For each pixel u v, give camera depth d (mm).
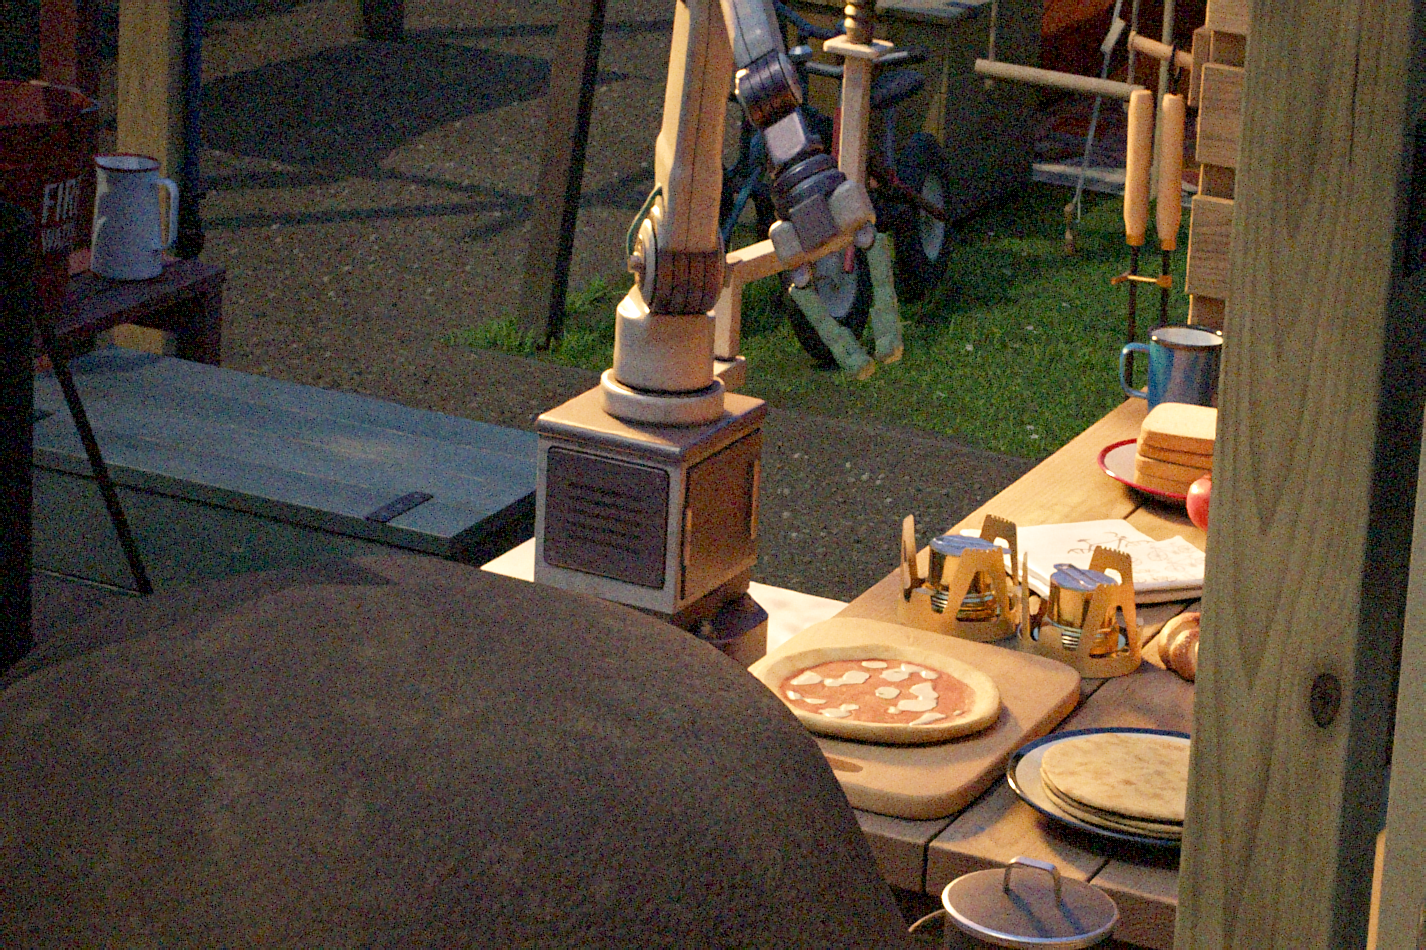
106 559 5462
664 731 2249
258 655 2234
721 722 2289
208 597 2333
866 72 4343
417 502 5363
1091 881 3014
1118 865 3046
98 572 5471
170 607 2338
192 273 6361
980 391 7966
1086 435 4117
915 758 3164
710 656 2392
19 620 2410
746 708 2326
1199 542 3813
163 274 6341
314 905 2091
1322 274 1760
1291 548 1790
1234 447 1791
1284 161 1756
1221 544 1802
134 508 5429
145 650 2273
